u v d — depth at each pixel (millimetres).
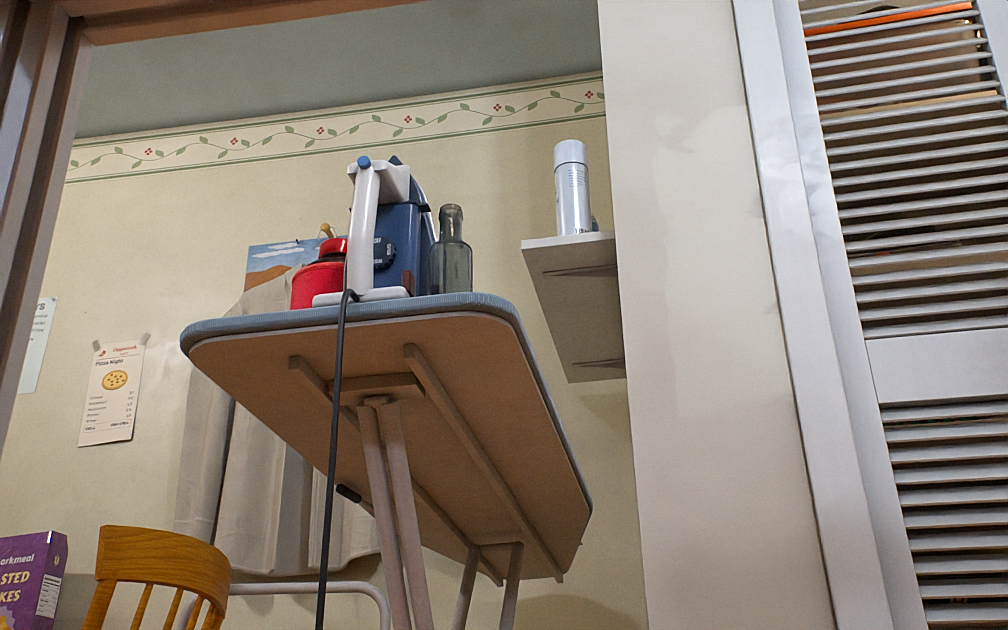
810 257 1505
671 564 1354
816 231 1565
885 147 1614
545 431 1262
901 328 1483
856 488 1341
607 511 2193
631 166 1658
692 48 1744
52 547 2259
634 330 1521
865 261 1537
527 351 1059
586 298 1876
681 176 1630
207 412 2423
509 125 2726
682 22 1774
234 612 2248
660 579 1348
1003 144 1584
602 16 1815
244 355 1033
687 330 1504
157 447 2473
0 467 2528
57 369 2631
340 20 2566
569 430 2294
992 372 1418
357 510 2202
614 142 1686
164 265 2722
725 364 1469
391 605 1141
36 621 2186
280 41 2631
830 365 1424
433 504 1520
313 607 2219
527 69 2743
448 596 2174
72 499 2451
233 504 2269
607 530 2175
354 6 500
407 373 1082
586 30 2615
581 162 1821
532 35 2626
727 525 1364
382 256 1082
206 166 2854
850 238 2112
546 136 2687
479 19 2571
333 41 2633
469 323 979
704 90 1700
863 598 1279
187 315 2635
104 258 2769
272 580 2265
